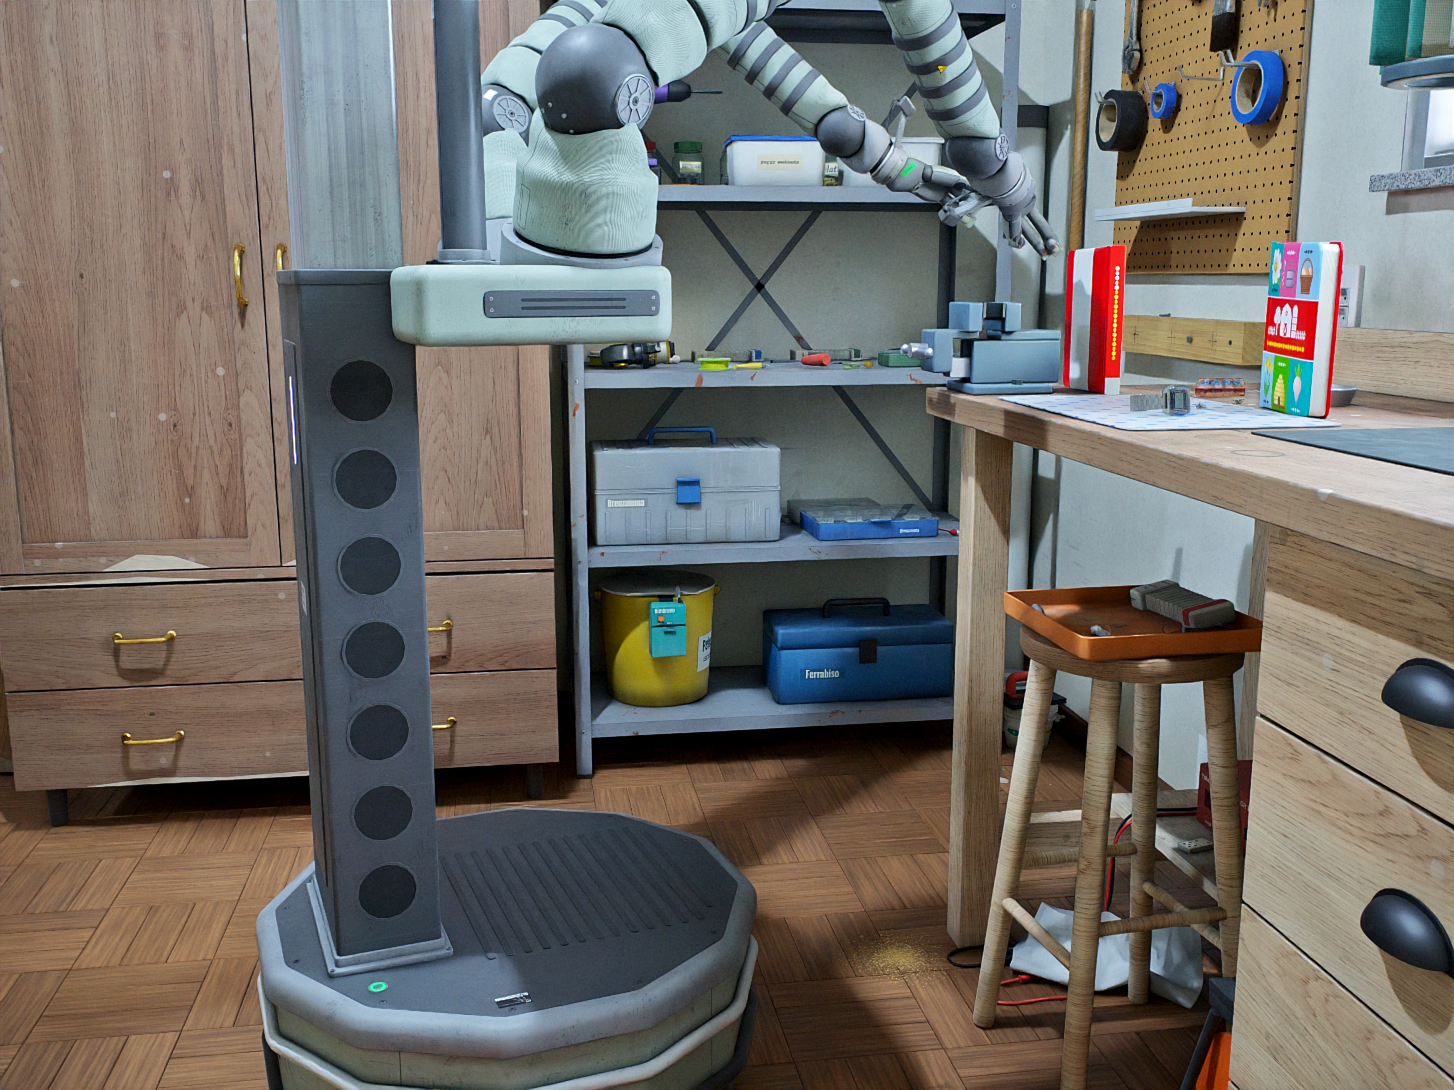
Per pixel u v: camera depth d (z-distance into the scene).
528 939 1.639
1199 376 2.484
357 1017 1.475
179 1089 1.785
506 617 2.646
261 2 2.377
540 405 2.580
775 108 3.079
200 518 2.532
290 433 1.597
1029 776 1.824
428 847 1.576
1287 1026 1.203
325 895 1.645
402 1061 1.482
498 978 1.548
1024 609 1.754
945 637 3.022
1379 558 0.993
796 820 2.668
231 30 2.378
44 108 2.363
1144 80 2.614
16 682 2.529
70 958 2.131
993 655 2.070
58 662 2.534
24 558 2.490
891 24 1.641
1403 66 1.313
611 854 1.877
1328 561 1.121
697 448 2.886
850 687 3.012
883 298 3.198
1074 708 3.093
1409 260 1.895
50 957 2.134
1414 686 0.985
